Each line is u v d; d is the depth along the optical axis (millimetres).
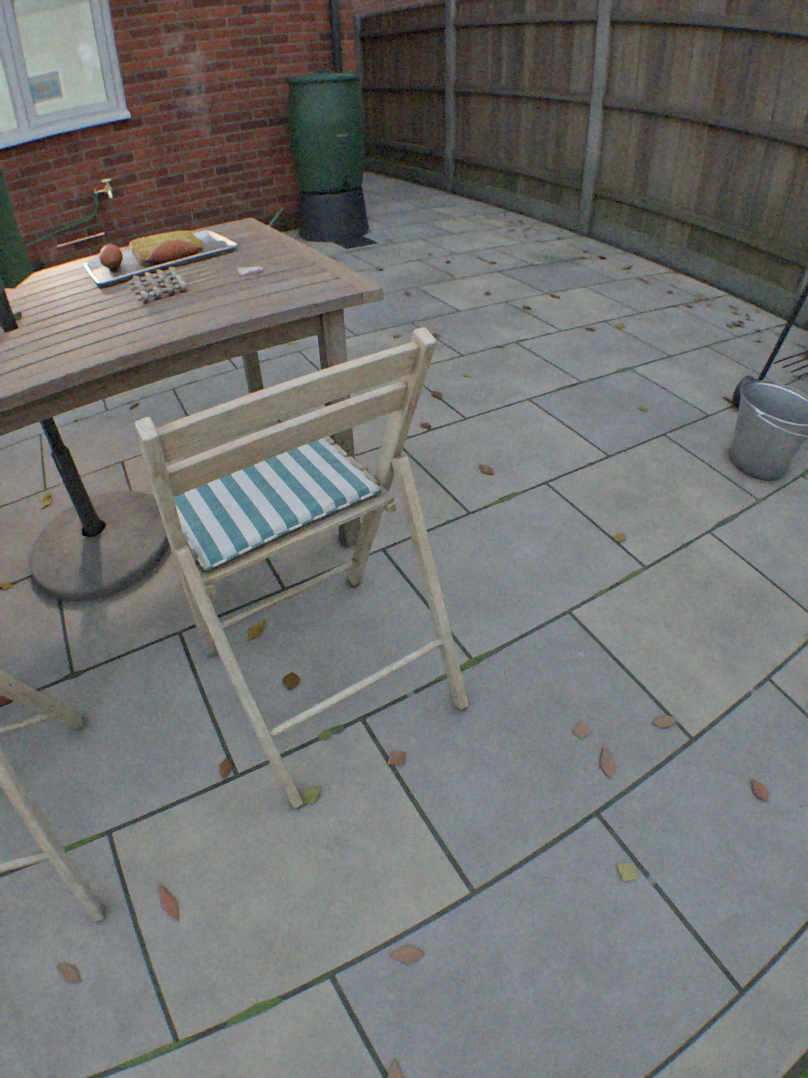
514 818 1110
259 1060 794
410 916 979
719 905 941
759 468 1846
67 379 977
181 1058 789
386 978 898
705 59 2674
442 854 1064
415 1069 783
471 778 1179
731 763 1155
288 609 1529
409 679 1364
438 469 1945
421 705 1312
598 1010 833
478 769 1193
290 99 3443
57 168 3254
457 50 4369
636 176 3525
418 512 1106
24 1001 831
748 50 2429
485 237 4032
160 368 1117
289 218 4304
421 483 1893
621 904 966
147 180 3610
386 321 2864
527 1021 831
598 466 1940
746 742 1187
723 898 950
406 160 5768
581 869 1023
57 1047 779
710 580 1548
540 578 1580
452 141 4955
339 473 1139
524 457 1984
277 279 1260
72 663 1410
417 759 1216
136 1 2807
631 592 1530
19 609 1545
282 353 2636
